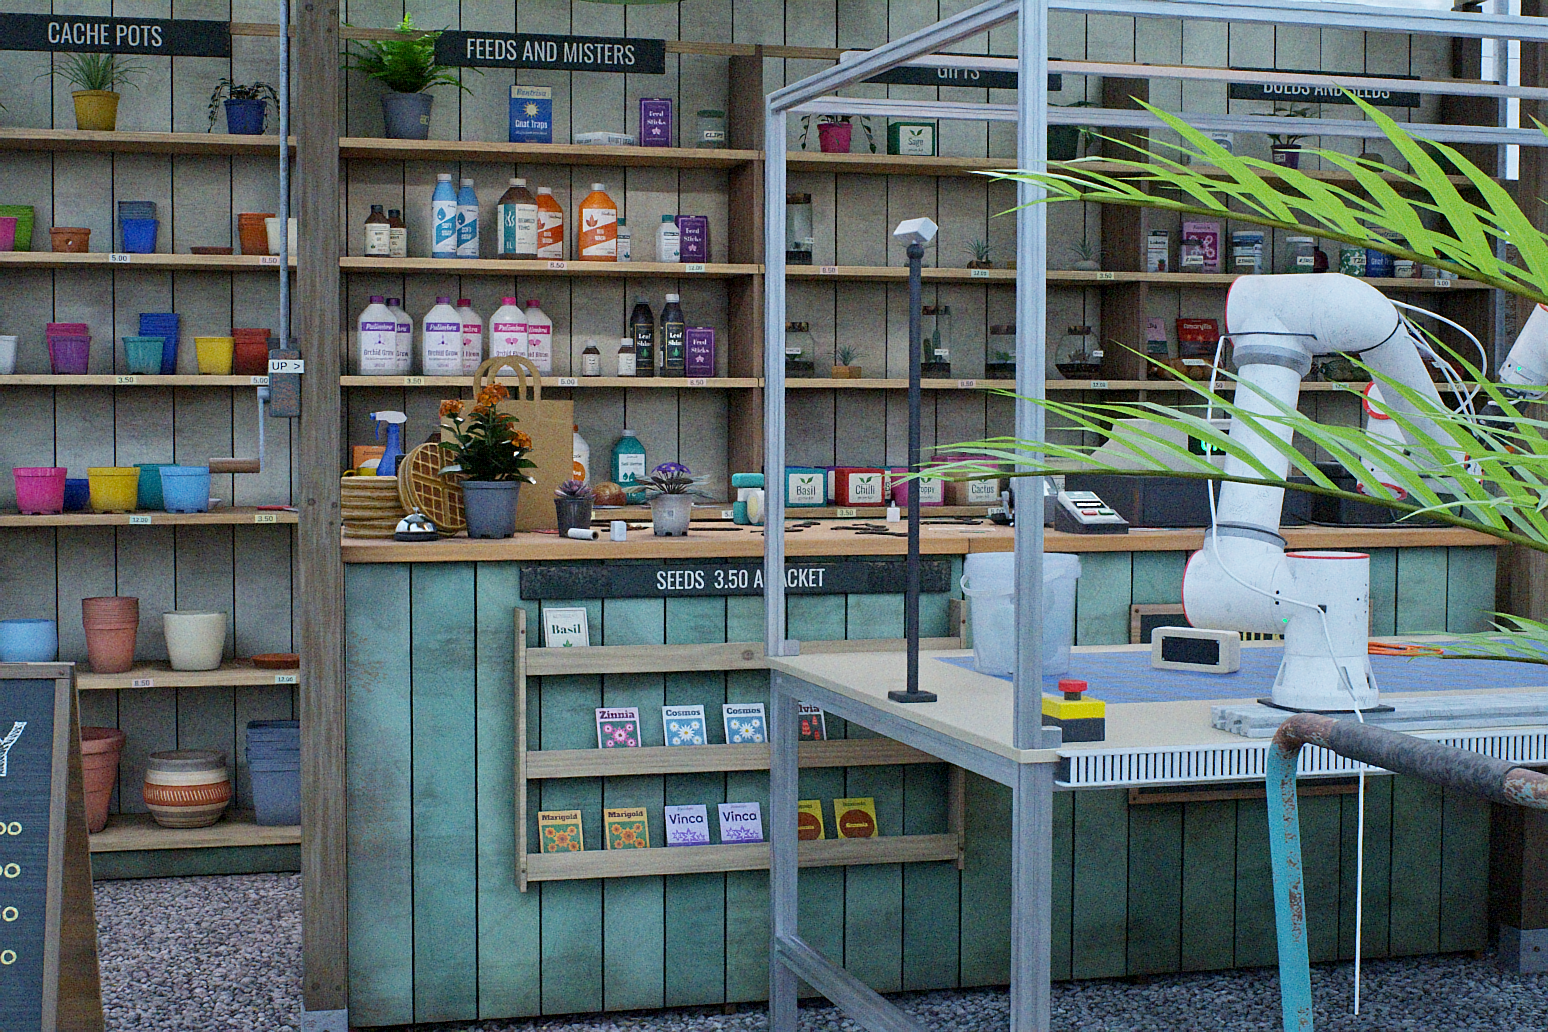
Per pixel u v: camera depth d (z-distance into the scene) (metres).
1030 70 3.059
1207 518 4.895
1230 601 3.334
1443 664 4.117
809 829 4.467
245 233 5.983
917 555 3.598
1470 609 4.862
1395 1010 4.540
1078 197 0.985
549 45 5.997
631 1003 4.419
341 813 4.161
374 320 5.961
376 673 4.259
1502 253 7.153
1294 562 3.278
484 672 4.312
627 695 4.387
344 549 4.203
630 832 4.378
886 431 6.599
